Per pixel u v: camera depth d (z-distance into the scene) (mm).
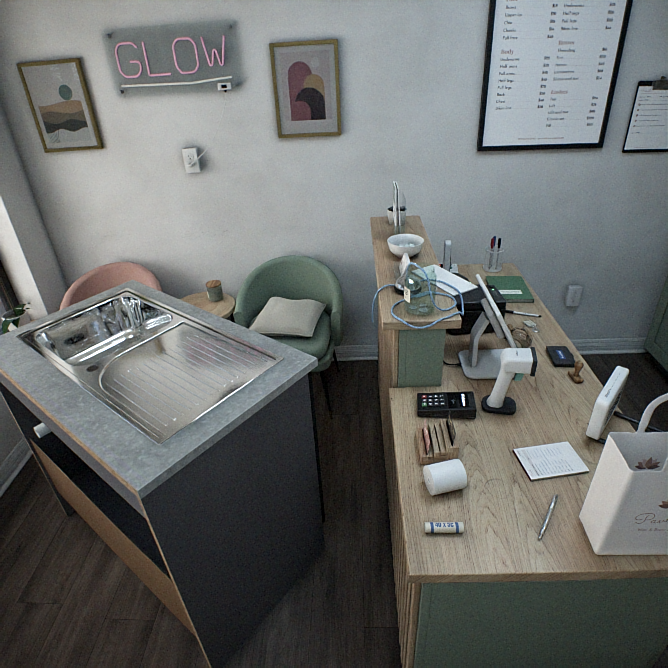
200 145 2279
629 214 2391
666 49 2000
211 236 2523
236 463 1229
